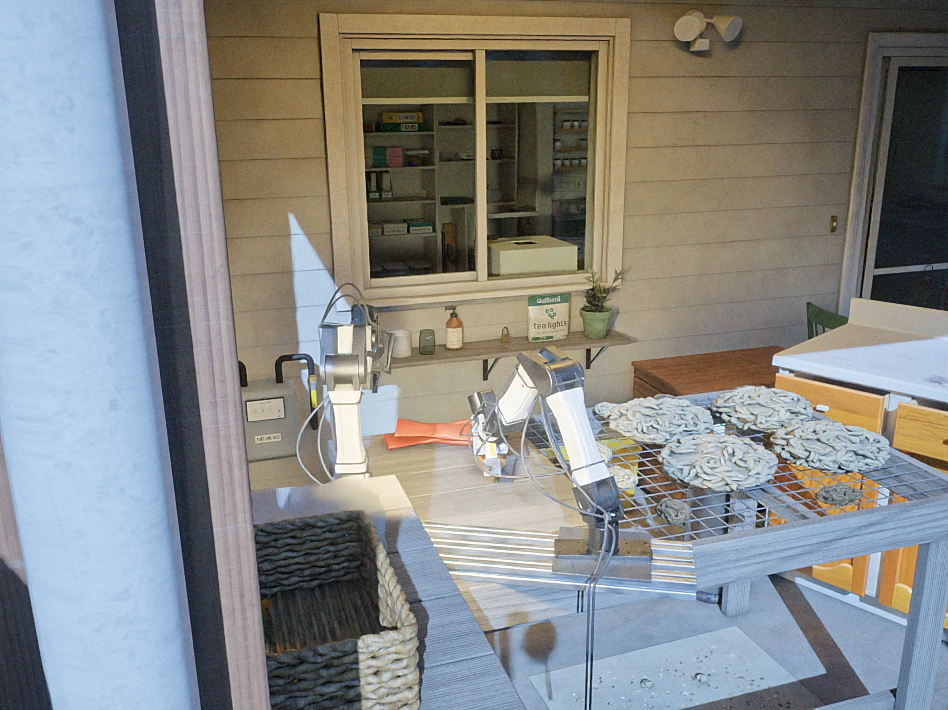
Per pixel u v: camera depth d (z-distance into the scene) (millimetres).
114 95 341
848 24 3960
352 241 3533
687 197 3946
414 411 3818
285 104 3307
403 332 3627
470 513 2046
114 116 341
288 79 3289
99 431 353
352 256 3549
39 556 368
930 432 2656
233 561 469
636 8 3633
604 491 1731
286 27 3234
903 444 2723
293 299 3517
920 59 4144
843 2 3919
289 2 3217
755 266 4157
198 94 401
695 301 4107
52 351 339
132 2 383
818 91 4007
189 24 392
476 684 967
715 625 3037
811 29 3908
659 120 3803
